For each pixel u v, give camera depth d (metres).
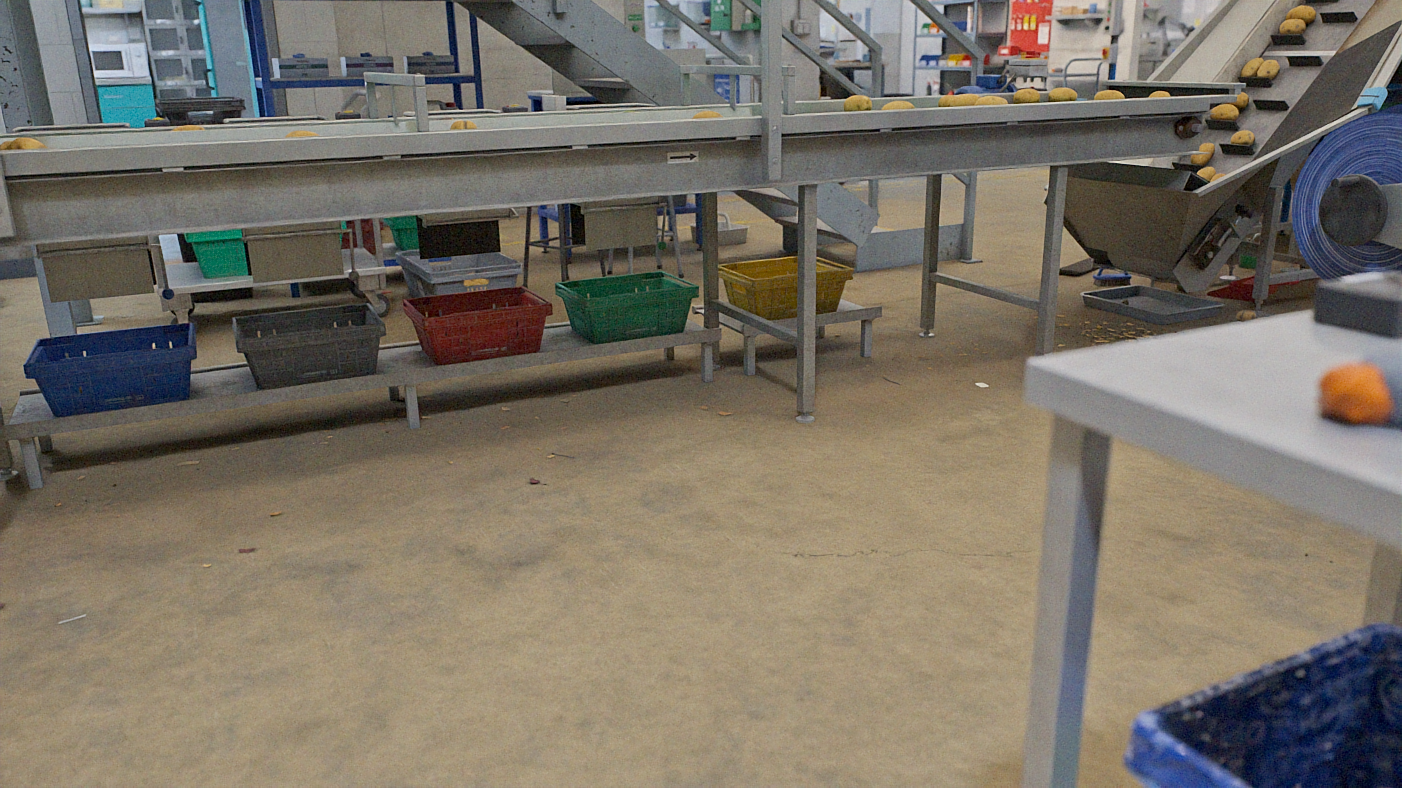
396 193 2.531
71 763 1.697
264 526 2.545
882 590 2.195
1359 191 2.423
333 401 3.460
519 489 2.736
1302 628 2.027
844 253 5.810
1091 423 0.907
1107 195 4.013
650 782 1.630
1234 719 1.105
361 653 1.996
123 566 2.356
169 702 1.854
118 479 2.842
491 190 2.627
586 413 3.300
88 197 2.259
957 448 2.964
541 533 2.483
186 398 2.968
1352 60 3.958
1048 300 3.481
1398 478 0.691
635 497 2.674
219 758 1.703
